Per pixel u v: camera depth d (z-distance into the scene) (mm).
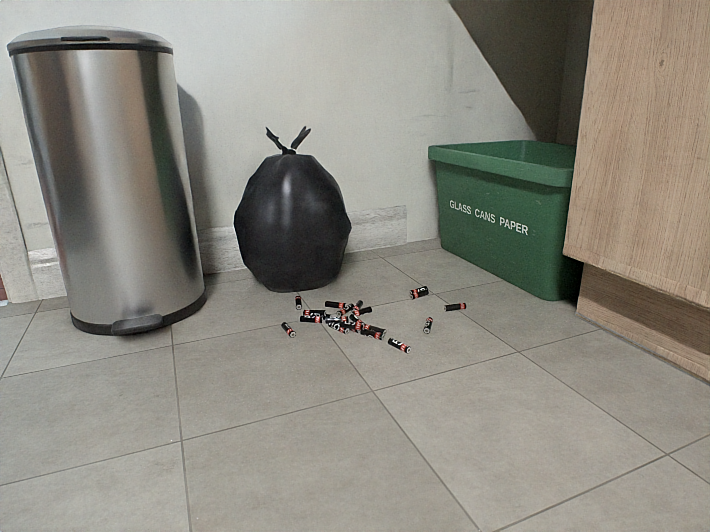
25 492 574
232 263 1316
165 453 640
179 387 789
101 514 544
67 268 938
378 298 1118
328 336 948
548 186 985
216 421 704
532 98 1541
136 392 777
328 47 1244
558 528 514
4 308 1107
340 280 1232
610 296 914
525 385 772
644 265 765
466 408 720
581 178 858
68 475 602
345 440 660
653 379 776
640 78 720
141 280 945
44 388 790
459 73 1413
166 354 893
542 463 607
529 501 550
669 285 728
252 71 1191
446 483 581
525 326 967
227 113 1201
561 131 1606
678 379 773
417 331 959
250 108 1218
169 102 924
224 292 1173
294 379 806
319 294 1149
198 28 1114
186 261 1019
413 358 861
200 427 691
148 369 844
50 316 1061
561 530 511
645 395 736
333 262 1142
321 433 675
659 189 721
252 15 1150
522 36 1454
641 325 858
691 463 595
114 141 848
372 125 1360
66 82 795
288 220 1059
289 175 1064
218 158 1227
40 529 523
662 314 816
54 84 796
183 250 1006
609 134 788
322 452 638
